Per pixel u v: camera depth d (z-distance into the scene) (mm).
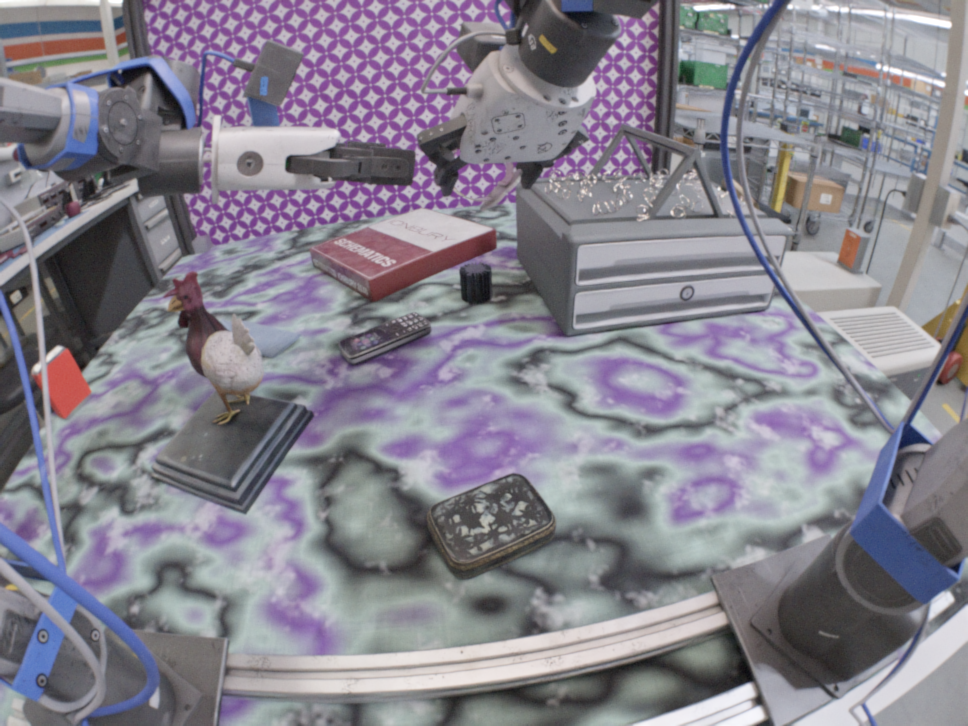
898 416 441
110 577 334
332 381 569
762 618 256
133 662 201
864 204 2441
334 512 408
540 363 575
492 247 862
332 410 524
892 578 153
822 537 301
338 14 781
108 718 162
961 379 1482
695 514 380
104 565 344
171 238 1995
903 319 963
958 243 2780
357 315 699
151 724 190
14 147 1076
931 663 211
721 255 576
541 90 286
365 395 543
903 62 1966
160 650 254
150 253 1753
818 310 1114
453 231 849
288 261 908
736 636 256
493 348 606
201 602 326
